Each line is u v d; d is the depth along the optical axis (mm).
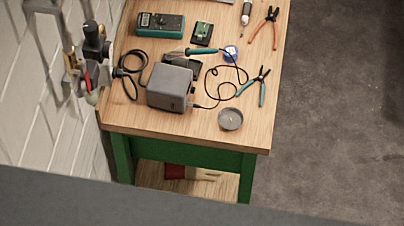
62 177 696
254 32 2340
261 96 2212
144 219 671
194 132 2170
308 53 3447
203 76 2274
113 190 688
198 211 674
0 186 693
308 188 3082
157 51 2329
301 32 3513
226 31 2363
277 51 2315
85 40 1744
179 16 2346
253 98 2226
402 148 3168
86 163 2142
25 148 1549
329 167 3130
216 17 2394
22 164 1544
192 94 2240
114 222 671
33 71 1525
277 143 3199
